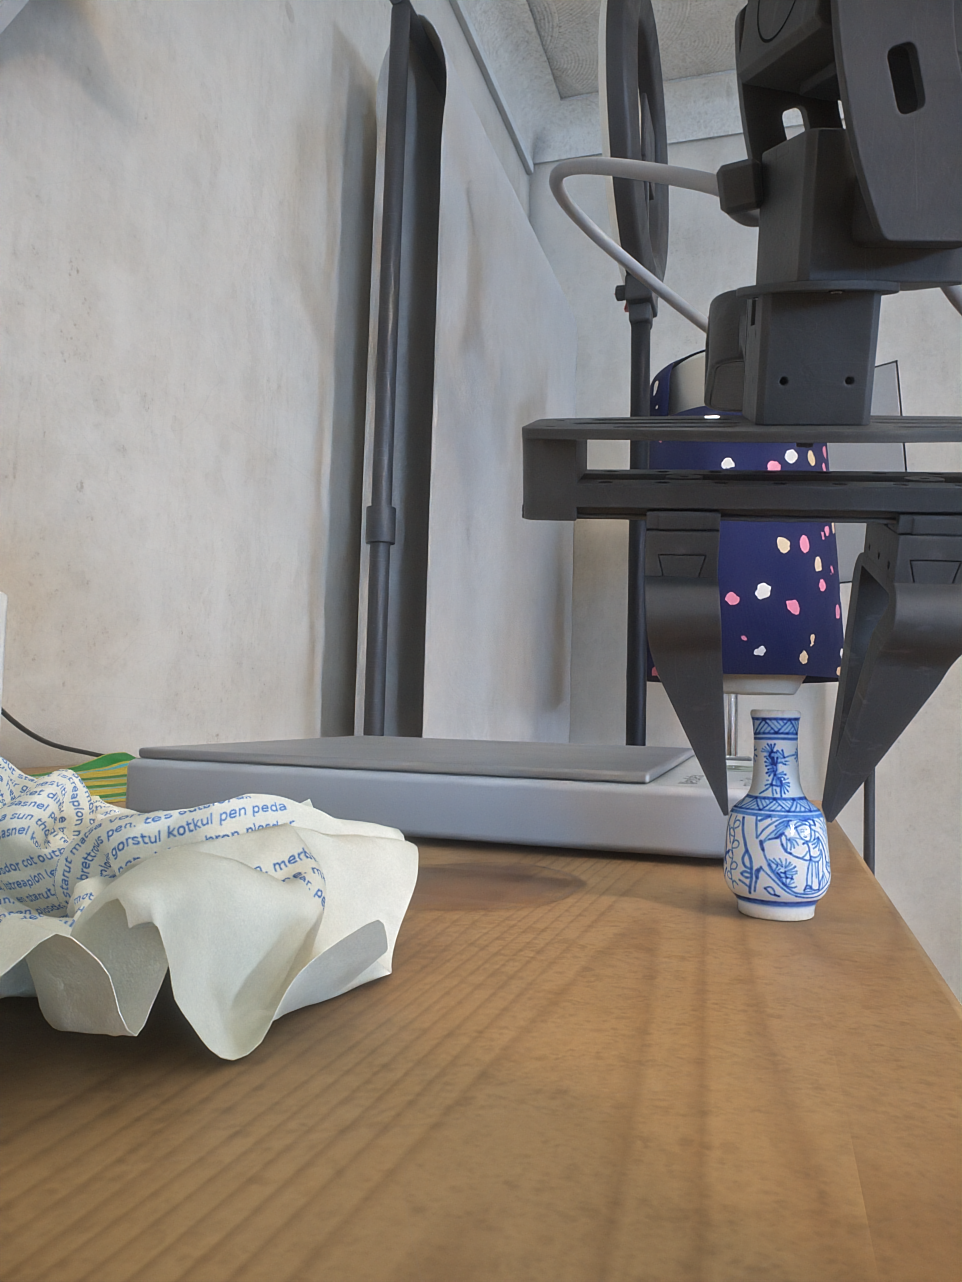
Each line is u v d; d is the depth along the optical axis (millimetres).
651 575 240
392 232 1148
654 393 1430
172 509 907
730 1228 101
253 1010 161
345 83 1271
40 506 739
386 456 1128
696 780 377
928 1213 104
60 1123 121
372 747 488
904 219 199
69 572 771
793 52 207
